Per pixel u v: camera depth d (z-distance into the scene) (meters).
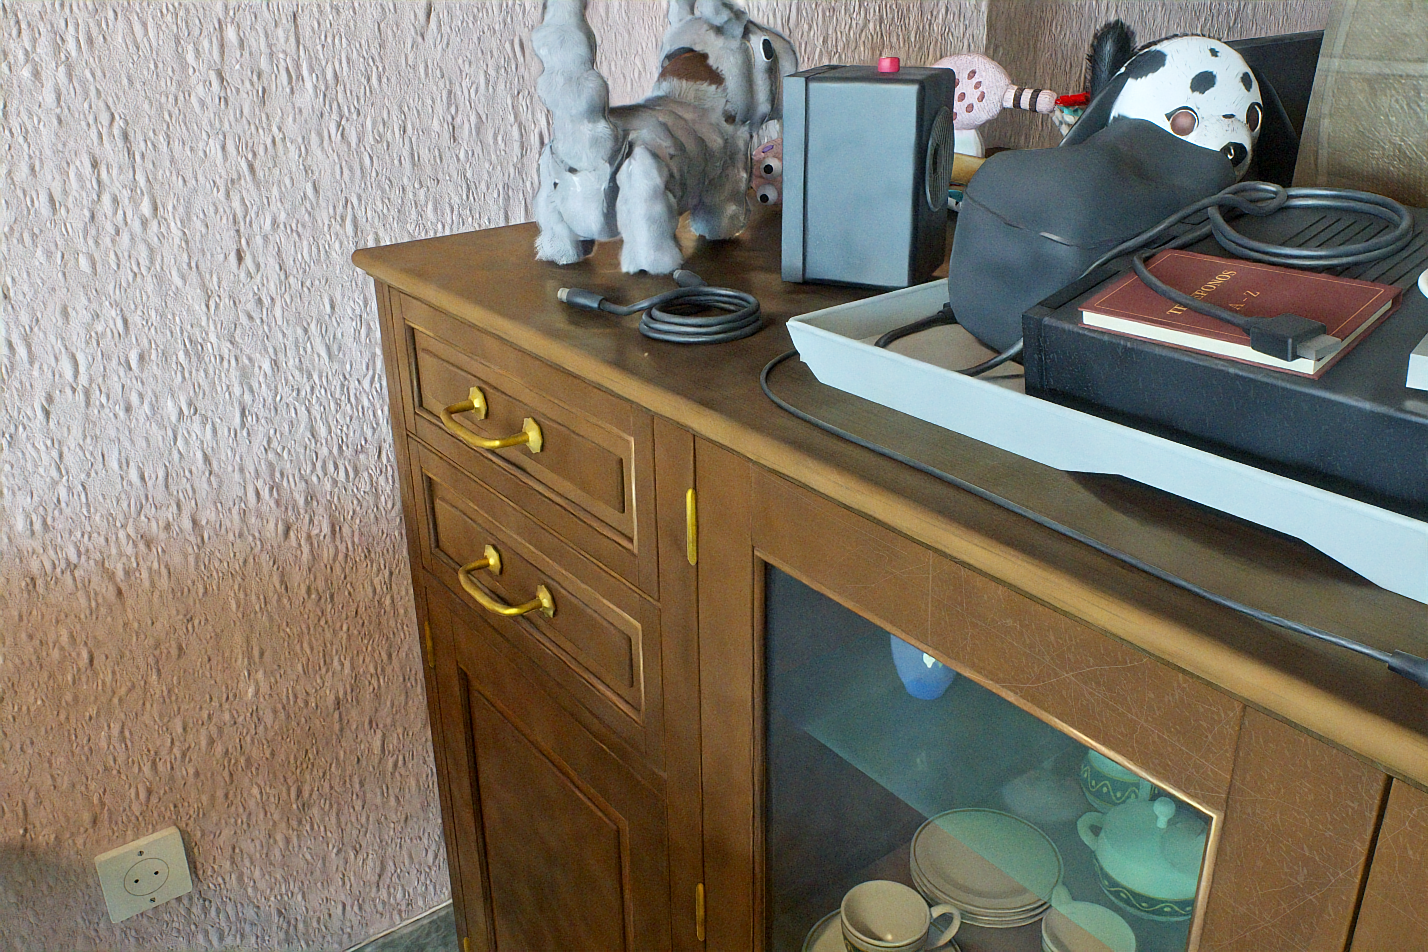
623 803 0.907
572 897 1.042
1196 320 0.528
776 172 1.099
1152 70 0.932
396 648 1.331
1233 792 0.464
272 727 1.270
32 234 0.996
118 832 1.203
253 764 1.270
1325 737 0.420
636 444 0.759
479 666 1.077
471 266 0.967
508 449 0.929
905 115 0.814
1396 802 0.412
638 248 0.921
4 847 1.140
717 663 0.747
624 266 0.928
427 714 1.383
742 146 1.021
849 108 0.828
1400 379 0.478
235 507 1.172
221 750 1.243
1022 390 0.645
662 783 0.848
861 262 0.865
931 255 0.887
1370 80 0.778
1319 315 0.513
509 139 1.224
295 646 1.256
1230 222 0.634
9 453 1.037
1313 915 0.449
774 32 1.032
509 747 1.073
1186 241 0.613
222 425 1.139
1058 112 1.253
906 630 0.595
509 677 1.026
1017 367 0.679
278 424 1.172
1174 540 0.513
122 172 1.022
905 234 0.844
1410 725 0.391
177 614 1.170
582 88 0.860
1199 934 0.497
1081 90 1.729
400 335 1.030
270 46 1.061
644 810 0.881
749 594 0.699
